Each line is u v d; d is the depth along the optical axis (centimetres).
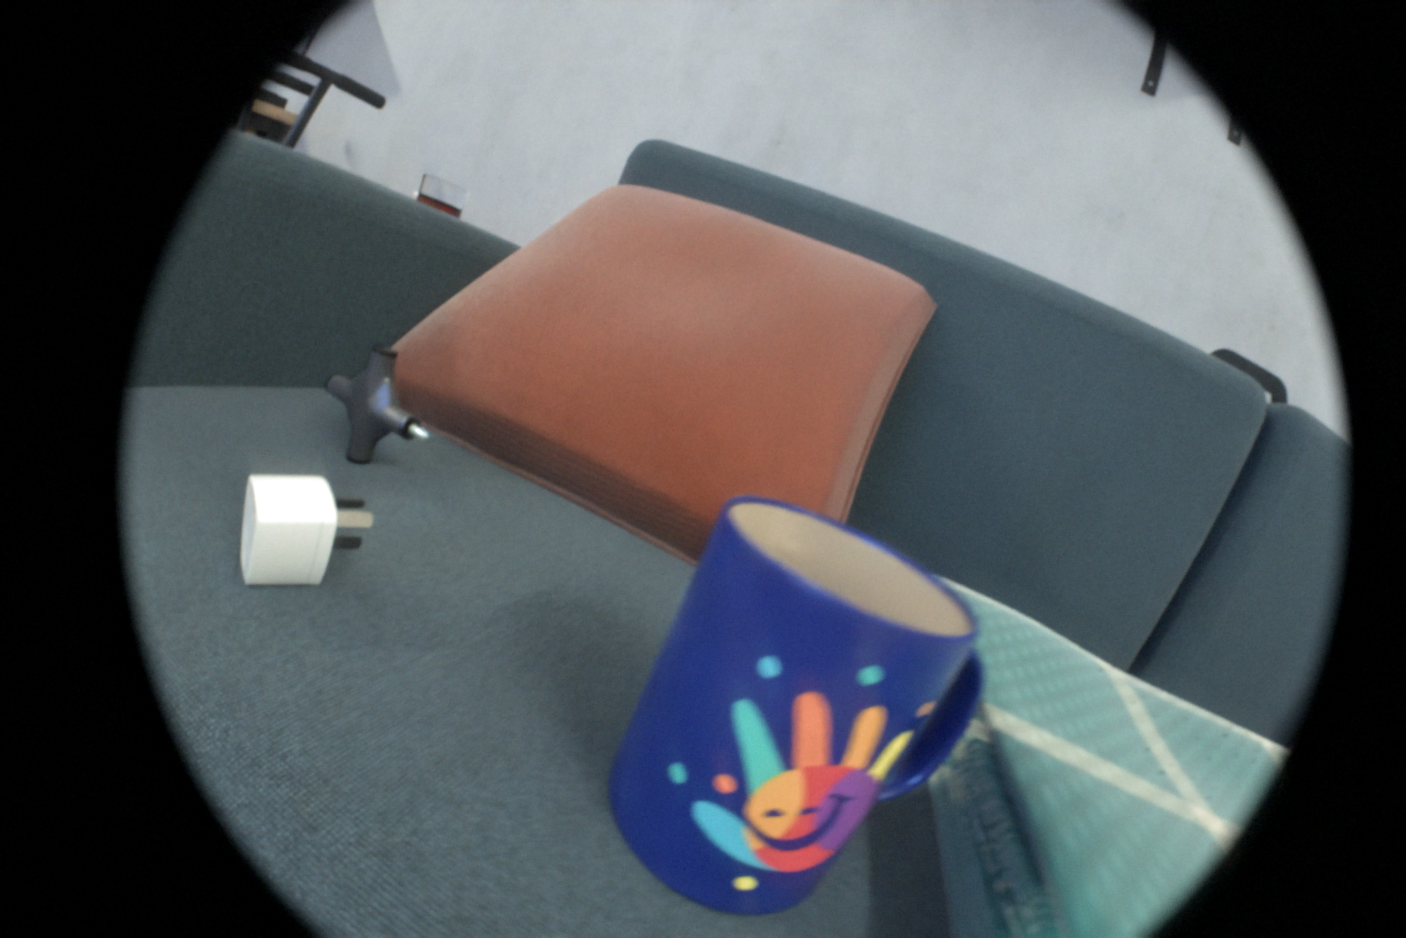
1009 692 25.2
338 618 18.3
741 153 85.0
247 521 17.6
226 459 24.0
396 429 28.6
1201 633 53.6
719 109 85.0
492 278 44.4
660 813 14.1
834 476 38.4
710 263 47.4
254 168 29.7
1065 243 74.6
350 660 16.8
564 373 38.2
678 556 36.8
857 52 78.4
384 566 22.4
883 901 16.3
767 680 12.6
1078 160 72.5
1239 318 69.2
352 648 17.3
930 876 18.1
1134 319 53.1
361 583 20.7
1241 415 50.1
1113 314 53.1
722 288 45.3
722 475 35.7
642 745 15.1
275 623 16.6
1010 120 74.2
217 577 17.0
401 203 42.9
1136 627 55.4
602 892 13.2
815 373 41.2
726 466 35.9
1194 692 54.2
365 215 39.4
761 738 12.7
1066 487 55.8
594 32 88.6
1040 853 14.4
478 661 19.6
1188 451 52.0
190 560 16.9
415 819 12.8
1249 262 67.6
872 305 47.7
